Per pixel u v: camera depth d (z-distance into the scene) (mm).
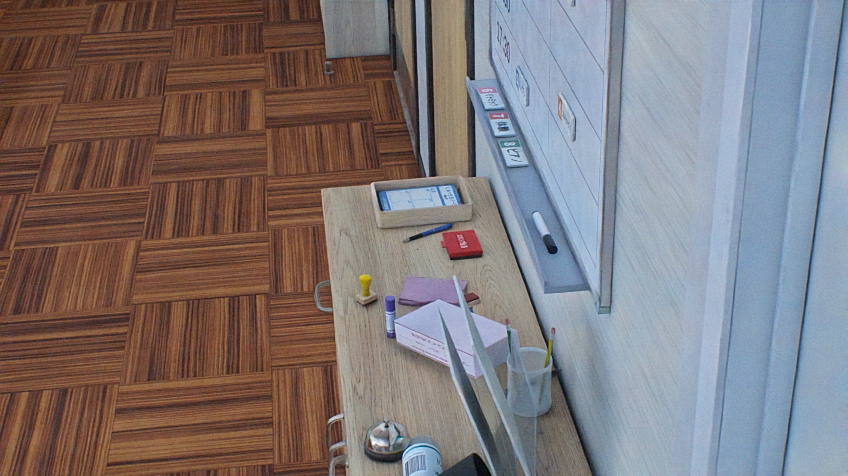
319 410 3782
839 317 1353
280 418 3754
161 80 6046
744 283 1434
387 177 5098
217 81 6016
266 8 6892
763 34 1296
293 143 5398
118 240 4711
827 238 1368
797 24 1295
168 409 3807
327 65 6039
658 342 1776
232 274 4477
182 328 4186
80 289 4417
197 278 4460
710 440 1534
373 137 5428
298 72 6086
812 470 1463
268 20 6727
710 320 1493
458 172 3959
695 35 1505
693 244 1578
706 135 1493
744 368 1490
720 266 1441
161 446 3656
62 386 3923
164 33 6599
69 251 4650
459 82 3760
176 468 3569
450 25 3867
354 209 3125
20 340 4151
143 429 3727
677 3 1565
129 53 6365
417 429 2369
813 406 1445
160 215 4872
